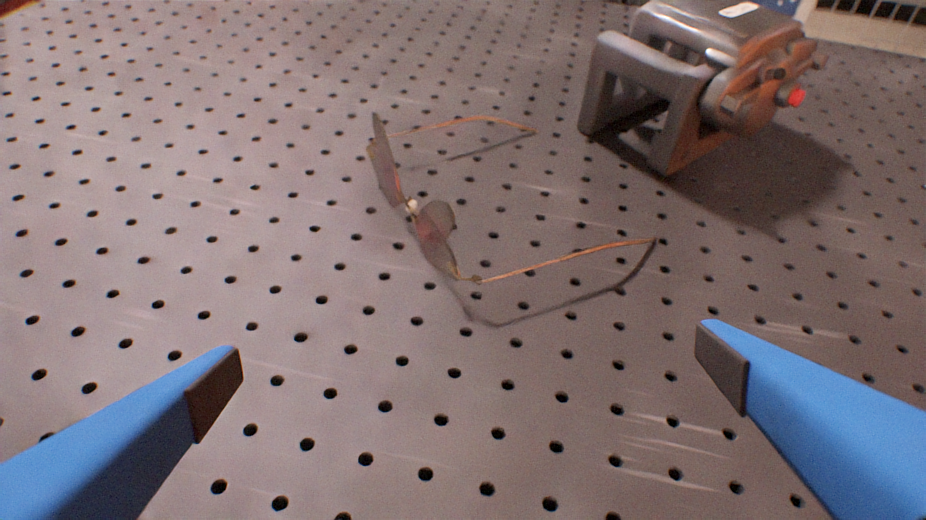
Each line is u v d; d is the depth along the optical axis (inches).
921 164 17.35
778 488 9.21
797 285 12.83
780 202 15.19
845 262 13.57
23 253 11.69
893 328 12.07
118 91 16.74
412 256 12.54
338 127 16.16
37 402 9.28
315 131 15.92
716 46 14.02
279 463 8.89
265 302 11.26
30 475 2.83
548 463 9.25
